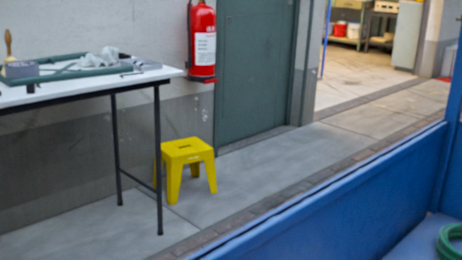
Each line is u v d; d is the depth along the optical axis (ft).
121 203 6.852
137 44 6.752
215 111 8.356
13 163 5.843
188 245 5.946
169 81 5.297
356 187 2.478
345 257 2.643
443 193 3.621
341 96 13.569
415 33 16.752
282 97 10.410
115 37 6.448
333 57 19.996
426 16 16.112
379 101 13.170
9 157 5.780
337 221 2.418
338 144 9.694
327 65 18.175
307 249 2.248
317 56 10.432
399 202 3.082
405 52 17.219
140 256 5.678
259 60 9.417
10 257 5.497
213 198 7.188
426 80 16.176
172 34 7.180
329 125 10.902
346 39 21.871
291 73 10.295
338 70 17.287
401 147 2.811
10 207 5.969
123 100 6.846
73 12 5.884
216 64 8.034
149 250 5.807
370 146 9.683
